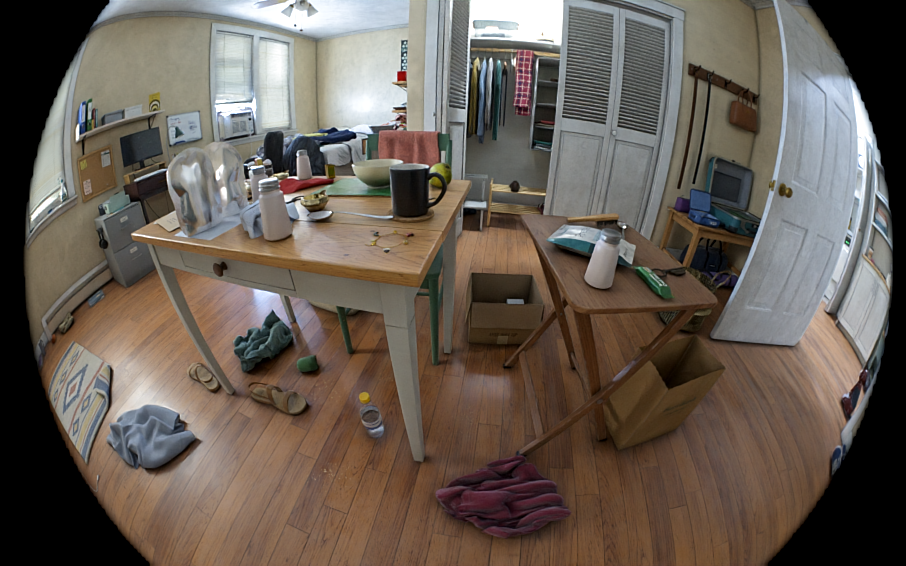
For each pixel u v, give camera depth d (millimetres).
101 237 1157
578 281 515
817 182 638
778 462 457
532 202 2917
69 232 817
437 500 646
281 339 1114
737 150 1575
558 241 615
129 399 626
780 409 680
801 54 384
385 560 465
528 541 525
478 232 2462
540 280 1778
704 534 382
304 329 1270
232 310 1328
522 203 2941
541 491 619
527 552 495
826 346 881
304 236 469
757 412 726
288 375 1008
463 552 503
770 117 1214
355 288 453
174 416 646
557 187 2088
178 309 641
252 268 480
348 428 841
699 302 448
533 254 2113
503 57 2266
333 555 449
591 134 1850
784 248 858
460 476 720
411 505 626
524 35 2144
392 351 503
